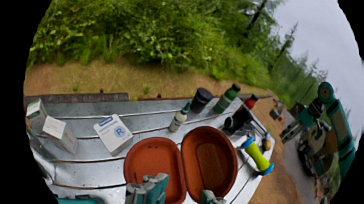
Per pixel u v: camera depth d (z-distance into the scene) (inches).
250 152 16.23
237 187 11.40
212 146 10.06
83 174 4.19
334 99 3.82
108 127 8.64
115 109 12.41
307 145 94.08
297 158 90.79
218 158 8.90
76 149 5.34
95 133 8.36
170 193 7.88
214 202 2.56
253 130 25.71
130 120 12.66
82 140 6.59
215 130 8.90
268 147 20.56
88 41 34.66
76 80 29.28
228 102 22.63
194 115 20.17
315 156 69.33
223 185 7.03
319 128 6.00
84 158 5.49
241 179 12.84
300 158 96.53
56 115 4.95
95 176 5.09
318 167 50.64
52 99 12.95
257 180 13.46
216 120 22.28
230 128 20.46
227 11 165.00
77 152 5.23
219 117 23.70
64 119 5.89
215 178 7.94
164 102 18.85
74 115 7.44
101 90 33.82
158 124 14.70
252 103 24.05
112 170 6.85
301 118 8.56
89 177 4.50
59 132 3.14
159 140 10.68
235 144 19.04
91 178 4.59
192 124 18.09
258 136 25.69
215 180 7.85
